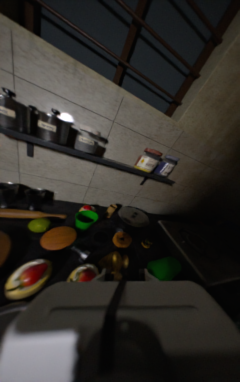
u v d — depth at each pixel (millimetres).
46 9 262
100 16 306
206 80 347
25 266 223
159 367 67
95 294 111
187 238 471
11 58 254
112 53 320
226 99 389
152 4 308
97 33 323
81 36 321
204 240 509
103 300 104
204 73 371
